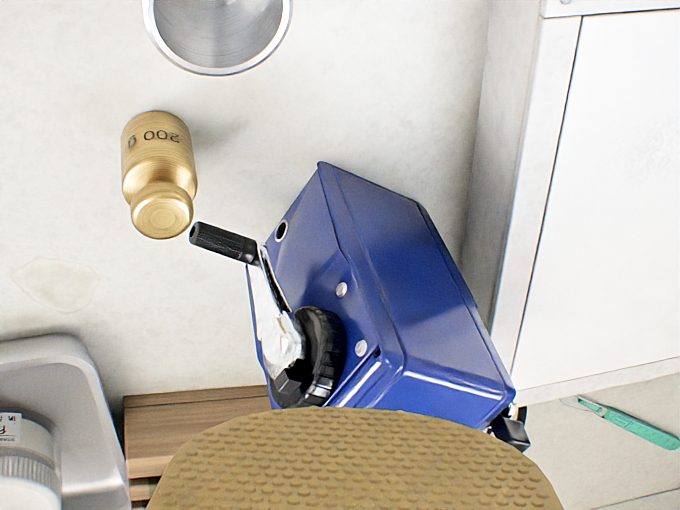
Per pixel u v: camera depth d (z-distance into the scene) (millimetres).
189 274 364
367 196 334
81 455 426
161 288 365
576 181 308
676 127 301
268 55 245
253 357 410
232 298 379
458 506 177
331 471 192
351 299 278
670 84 287
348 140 335
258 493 179
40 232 330
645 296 367
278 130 324
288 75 308
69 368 380
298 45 301
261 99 313
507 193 314
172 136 293
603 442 552
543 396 402
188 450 197
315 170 341
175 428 395
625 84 282
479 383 273
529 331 363
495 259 338
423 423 224
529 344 370
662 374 416
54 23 273
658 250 347
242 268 368
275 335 277
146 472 386
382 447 207
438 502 179
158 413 401
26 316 358
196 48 252
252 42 252
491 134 320
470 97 334
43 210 323
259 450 201
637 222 332
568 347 379
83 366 356
